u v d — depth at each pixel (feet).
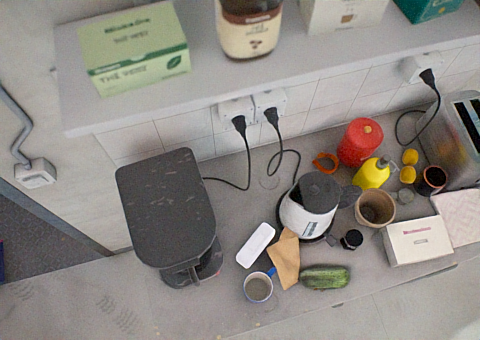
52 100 2.639
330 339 6.156
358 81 3.541
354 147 3.710
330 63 1.941
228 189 3.982
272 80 1.900
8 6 1.885
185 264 2.659
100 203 4.481
